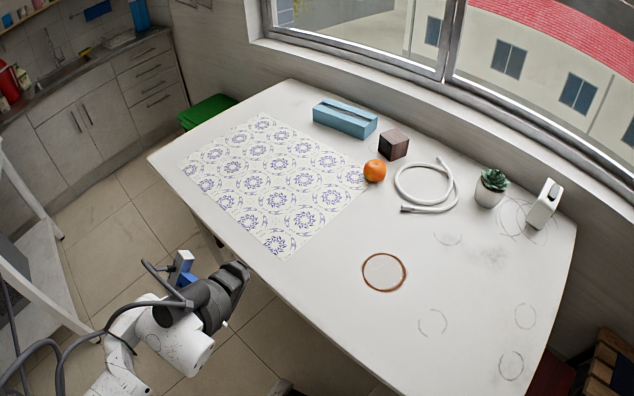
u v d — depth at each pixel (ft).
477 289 1.909
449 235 2.230
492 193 2.225
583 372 2.640
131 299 4.414
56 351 0.706
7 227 4.526
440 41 2.689
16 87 4.195
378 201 2.484
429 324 1.776
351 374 3.689
